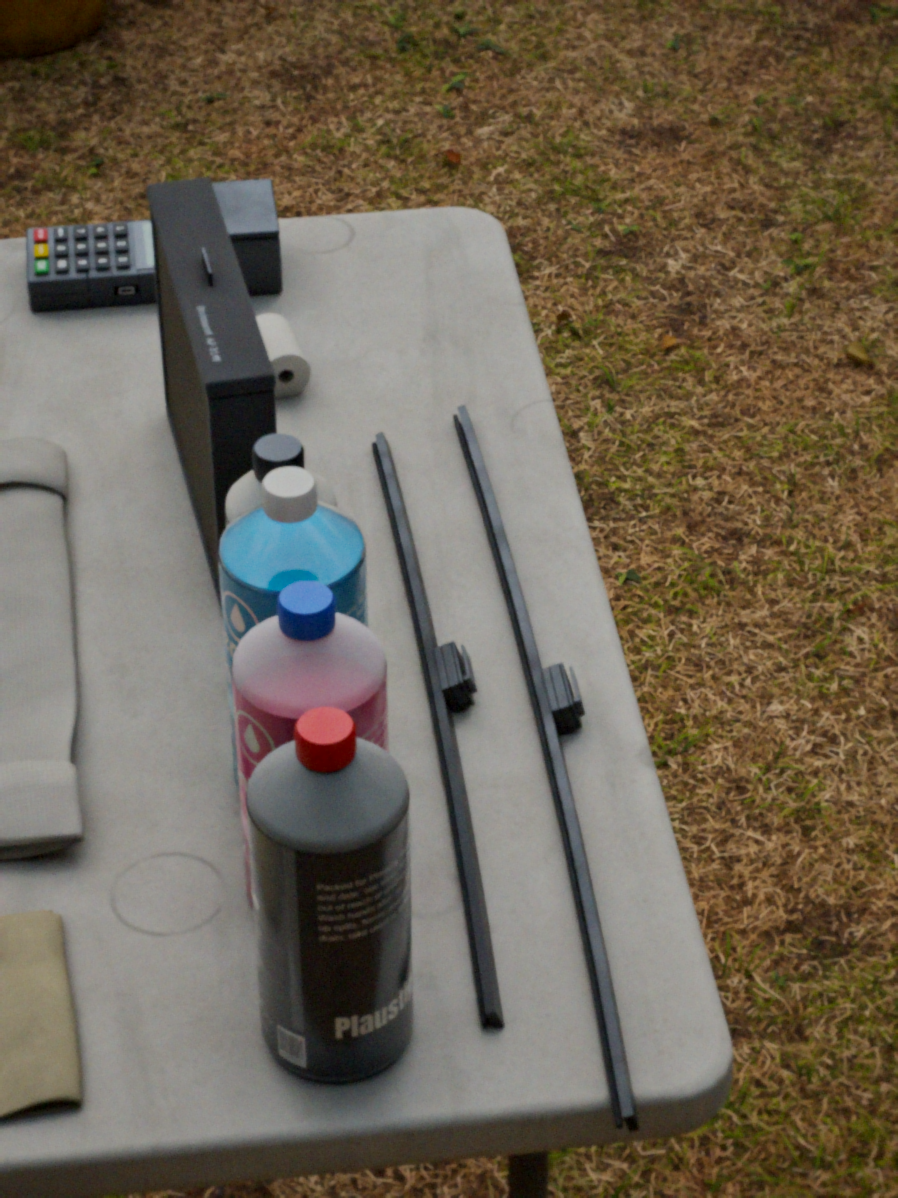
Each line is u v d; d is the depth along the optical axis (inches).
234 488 67.73
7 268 86.50
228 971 63.51
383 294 85.29
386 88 155.02
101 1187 59.93
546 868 66.06
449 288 85.54
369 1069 60.71
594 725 69.98
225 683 71.26
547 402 80.86
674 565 121.84
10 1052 61.19
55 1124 60.03
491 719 70.17
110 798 67.96
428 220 88.61
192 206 74.82
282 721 59.68
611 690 71.01
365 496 77.37
